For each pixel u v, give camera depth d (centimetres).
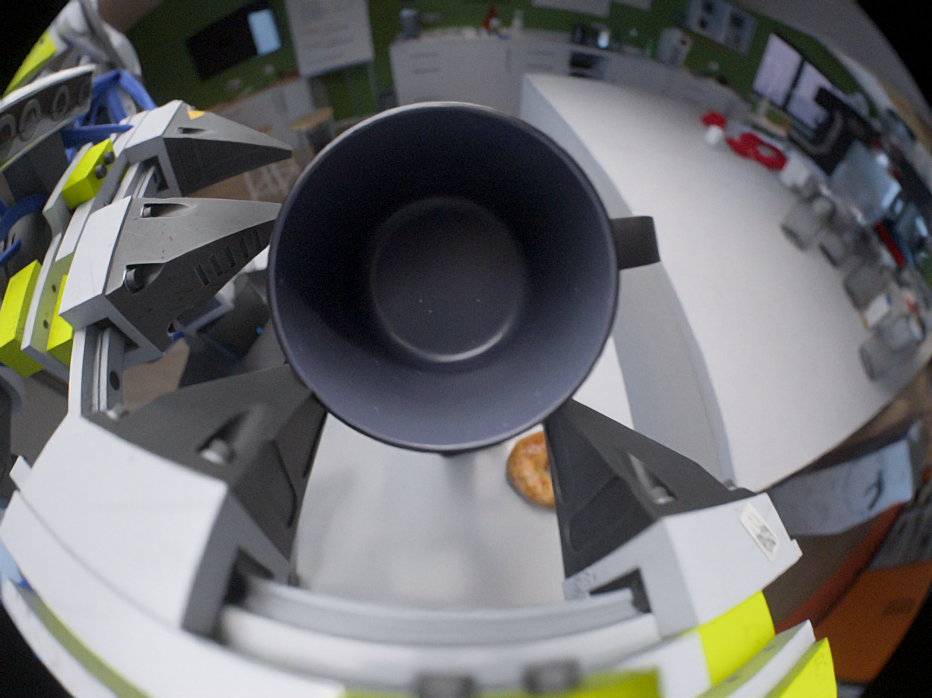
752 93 193.9
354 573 25.9
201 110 202.5
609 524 5.5
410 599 24.7
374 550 27.2
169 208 6.5
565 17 173.4
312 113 152.1
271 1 123.7
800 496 76.4
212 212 7.5
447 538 27.8
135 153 6.3
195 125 8.1
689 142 72.6
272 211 9.1
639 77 185.0
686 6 122.9
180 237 6.4
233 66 168.7
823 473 65.4
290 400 5.9
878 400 28.0
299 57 167.2
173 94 166.2
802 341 37.0
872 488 35.4
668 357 46.1
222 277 8.5
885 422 90.3
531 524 28.1
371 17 169.9
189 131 8.0
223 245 7.7
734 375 35.1
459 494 29.9
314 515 28.8
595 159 61.8
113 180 5.5
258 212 8.7
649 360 52.3
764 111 189.0
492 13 175.0
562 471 8.0
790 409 31.6
